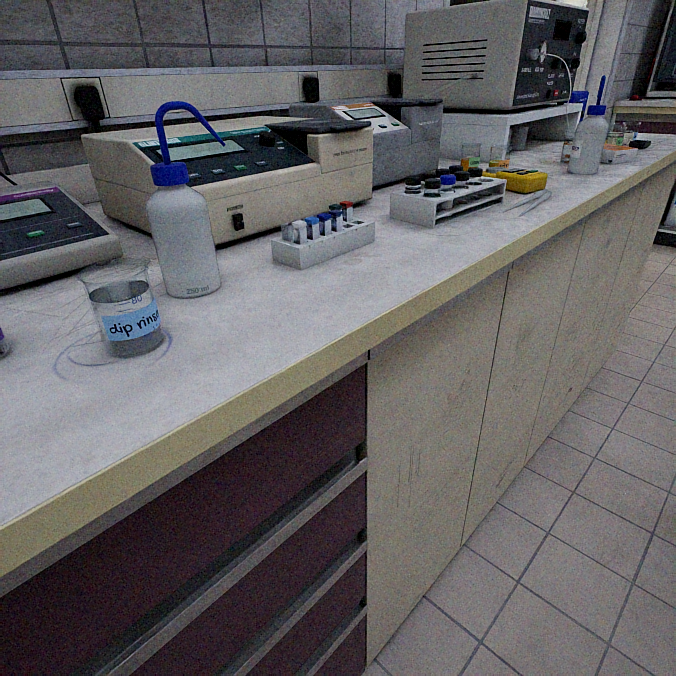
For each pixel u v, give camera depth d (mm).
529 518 1261
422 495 768
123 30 832
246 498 425
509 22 1009
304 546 535
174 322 430
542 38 1075
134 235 680
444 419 724
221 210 582
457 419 767
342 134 690
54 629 319
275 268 543
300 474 478
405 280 499
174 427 300
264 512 454
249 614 498
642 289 2523
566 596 1072
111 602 348
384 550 726
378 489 632
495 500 1177
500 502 1311
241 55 1012
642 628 1005
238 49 1002
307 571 562
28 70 719
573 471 1403
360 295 469
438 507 853
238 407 333
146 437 292
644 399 1693
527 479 1381
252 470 418
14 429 302
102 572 332
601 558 1152
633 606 1047
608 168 1007
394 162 894
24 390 341
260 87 1022
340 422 501
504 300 740
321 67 1126
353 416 516
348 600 688
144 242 648
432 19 1124
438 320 590
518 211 726
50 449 285
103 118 798
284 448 442
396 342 523
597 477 1379
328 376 448
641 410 1640
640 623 1014
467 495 969
